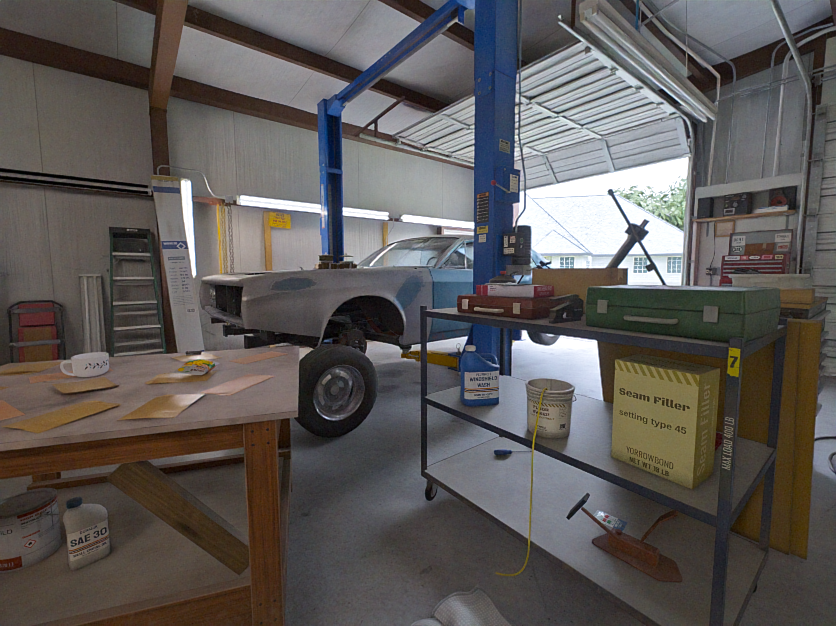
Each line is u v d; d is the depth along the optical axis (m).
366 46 4.234
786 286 2.201
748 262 4.490
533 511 1.624
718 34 4.380
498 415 1.673
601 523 1.408
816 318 1.827
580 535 1.475
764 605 1.334
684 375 1.096
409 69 4.701
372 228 6.710
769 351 1.388
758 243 4.669
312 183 5.952
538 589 1.406
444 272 3.636
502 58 2.875
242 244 5.374
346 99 5.008
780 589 1.401
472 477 1.897
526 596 1.376
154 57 3.721
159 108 4.407
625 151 5.634
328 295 2.848
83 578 1.187
